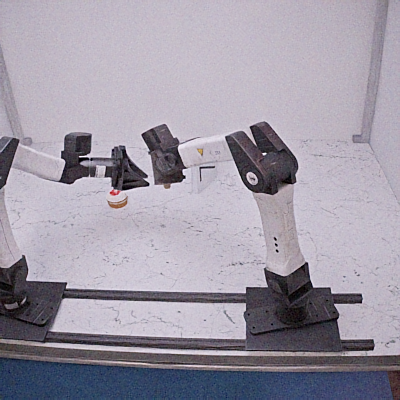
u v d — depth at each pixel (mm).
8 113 1817
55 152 1838
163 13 1575
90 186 1605
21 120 1866
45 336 1023
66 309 1123
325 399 1380
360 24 1541
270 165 849
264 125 888
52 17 1605
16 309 1062
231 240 1322
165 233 1364
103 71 1719
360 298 1080
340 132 1794
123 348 1016
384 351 967
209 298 1113
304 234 1328
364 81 1663
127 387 1457
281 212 890
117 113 1819
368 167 1626
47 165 1063
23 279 1042
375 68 1607
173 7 1560
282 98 1731
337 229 1339
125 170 1217
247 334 1003
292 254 934
